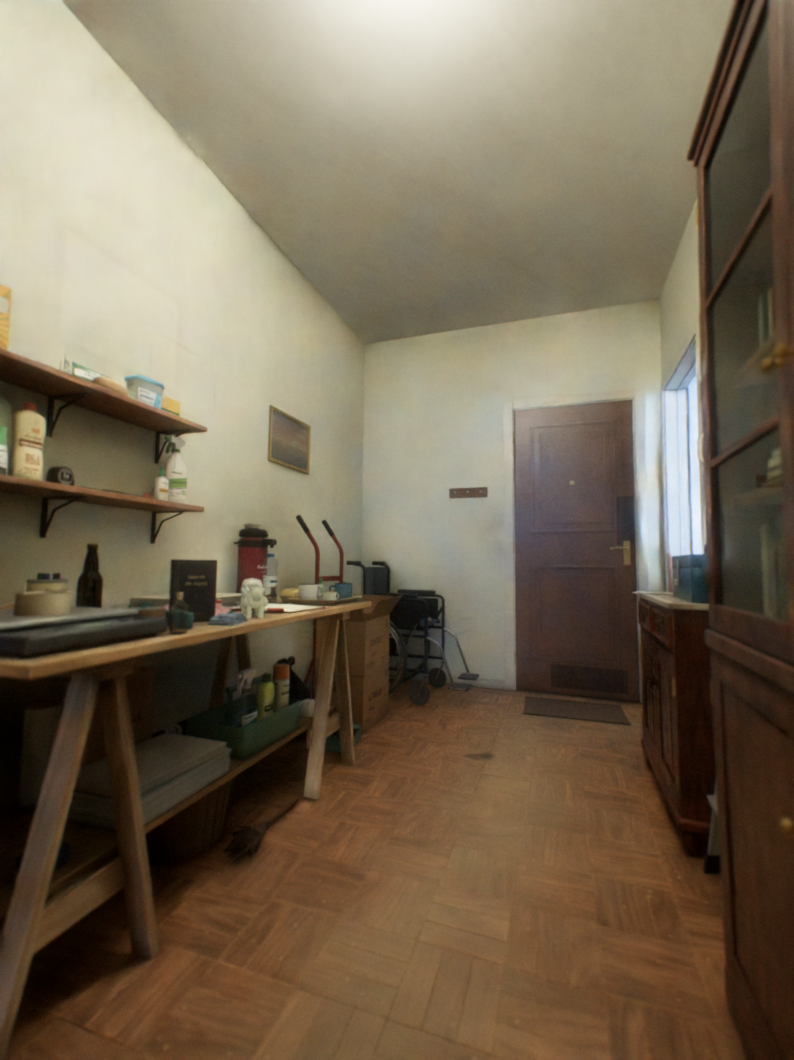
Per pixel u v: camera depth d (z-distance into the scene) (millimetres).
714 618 1046
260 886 1371
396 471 3928
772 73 754
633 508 3338
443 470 3800
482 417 3729
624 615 3308
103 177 1785
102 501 1641
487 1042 941
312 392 3230
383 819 1727
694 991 1062
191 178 2205
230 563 2414
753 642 835
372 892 1350
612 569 3353
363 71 1857
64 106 1655
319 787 1881
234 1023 974
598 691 3327
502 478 3645
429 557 3786
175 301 2098
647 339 3388
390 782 2016
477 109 2002
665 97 1953
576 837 1633
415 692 3098
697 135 1111
